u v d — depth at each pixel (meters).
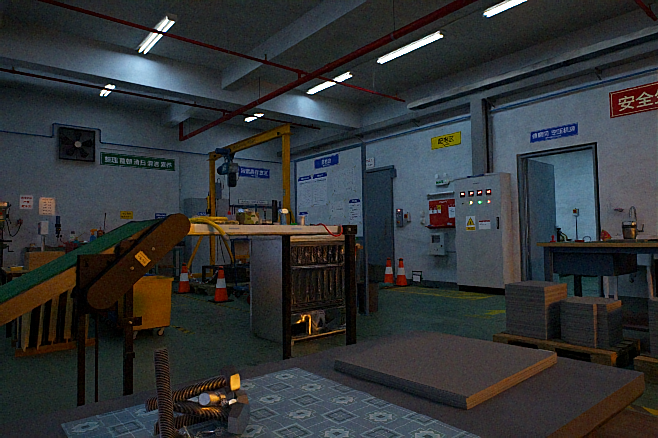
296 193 6.089
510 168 6.682
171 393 0.552
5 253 7.676
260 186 11.017
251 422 0.639
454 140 7.459
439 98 7.456
